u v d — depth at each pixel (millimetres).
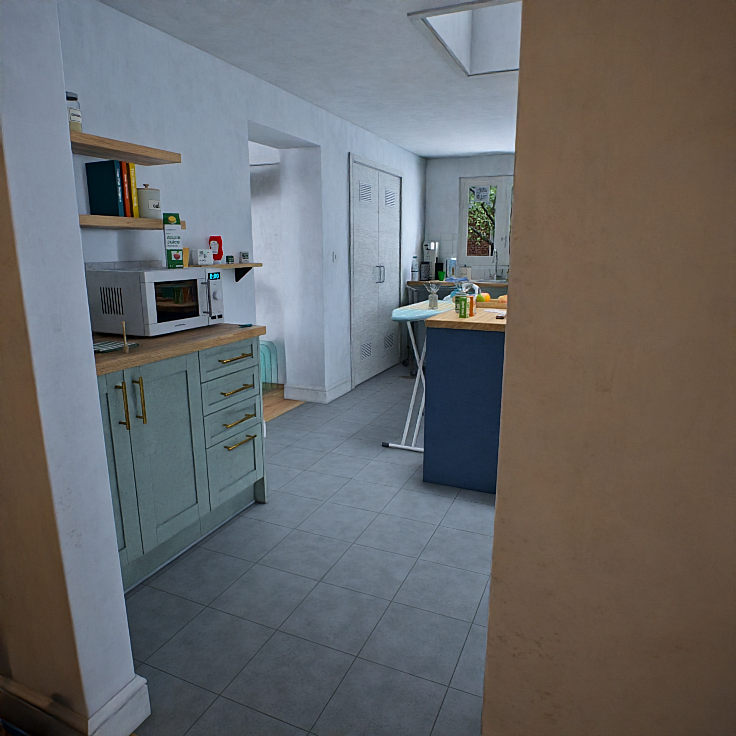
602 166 594
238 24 2455
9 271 1049
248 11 2320
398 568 2135
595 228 610
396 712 1461
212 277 2389
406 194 5731
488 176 6031
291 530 2426
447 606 1905
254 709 1470
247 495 2644
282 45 2718
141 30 2414
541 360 666
